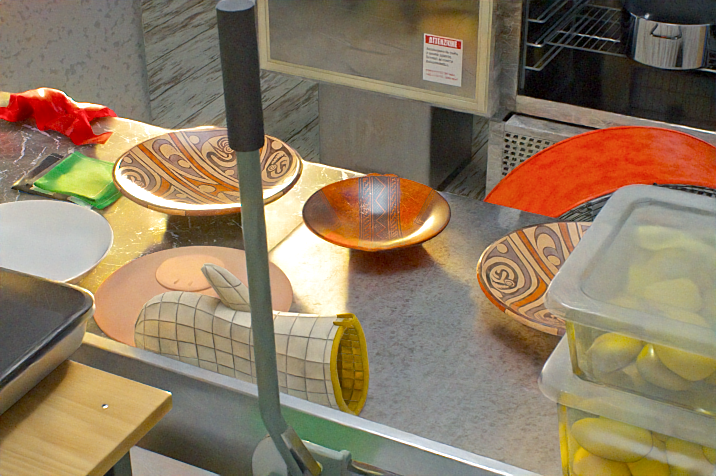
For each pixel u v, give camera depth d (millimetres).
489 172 3530
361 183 1991
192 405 1471
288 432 1154
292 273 1827
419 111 3611
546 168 2432
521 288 1735
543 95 3453
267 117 4300
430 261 1853
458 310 1743
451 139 3801
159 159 2058
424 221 1907
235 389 1428
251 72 987
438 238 1910
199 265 1760
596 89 3485
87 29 3490
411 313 1737
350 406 1548
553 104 3421
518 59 3411
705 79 3538
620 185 2282
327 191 1967
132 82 3645
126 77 3625
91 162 2090
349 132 3753
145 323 1548
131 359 1483
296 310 1745
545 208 2335
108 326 1697
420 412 1552
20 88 3457
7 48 3392
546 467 1464
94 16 3487
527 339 1683
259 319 1097
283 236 1915
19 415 1333
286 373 1484
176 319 1520
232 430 1459
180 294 1528
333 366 1462
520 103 3465
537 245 1815
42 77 3475
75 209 1918
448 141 3782
